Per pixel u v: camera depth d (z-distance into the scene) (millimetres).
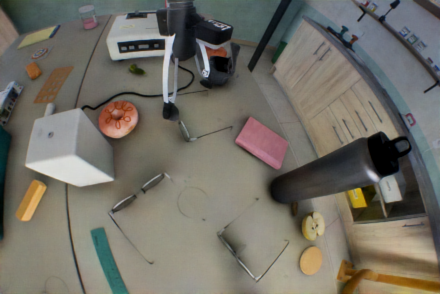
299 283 275
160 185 296
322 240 339
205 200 309
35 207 183
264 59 2041
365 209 1187
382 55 891
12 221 148
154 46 387
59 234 188
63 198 218
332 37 959
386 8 647
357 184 165
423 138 717
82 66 352
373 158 137
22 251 136
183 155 336
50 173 150
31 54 303
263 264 280
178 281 227
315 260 299
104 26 464
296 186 271
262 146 390
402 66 751
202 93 425
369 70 1017
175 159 327
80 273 173
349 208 1146
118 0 971
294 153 1416
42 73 296
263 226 318
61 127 144
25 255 136
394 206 860
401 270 573
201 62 487
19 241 141
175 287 220
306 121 1575
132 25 351
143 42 360
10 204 157
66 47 364
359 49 1090
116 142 302
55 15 741
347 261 1051
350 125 1052
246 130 396
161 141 334
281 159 391
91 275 180
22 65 275
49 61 320
